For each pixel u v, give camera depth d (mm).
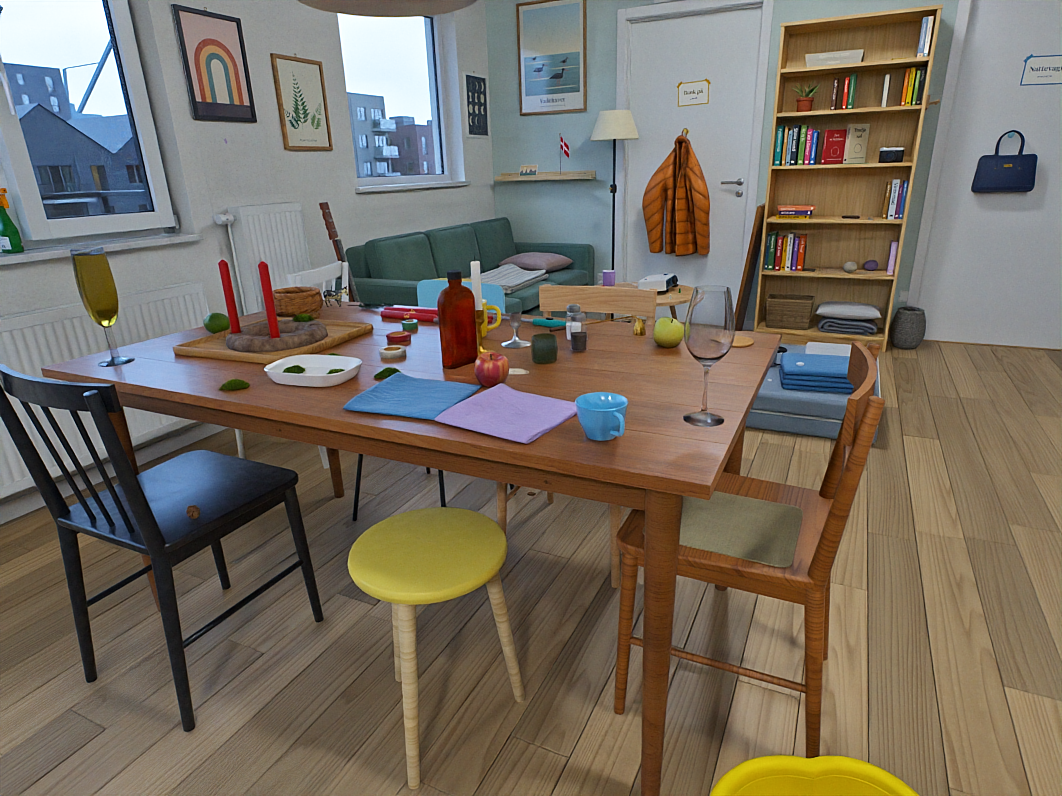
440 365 1470
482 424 1104
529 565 1994
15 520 2359
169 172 2837
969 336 4155
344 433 1276
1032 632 1649
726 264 4668
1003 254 3938
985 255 3979
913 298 4144
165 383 1405
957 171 3904
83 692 1554
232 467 1671
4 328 2182
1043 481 2400
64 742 1417
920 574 1896
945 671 1533
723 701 1469
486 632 1711
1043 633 1644
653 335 1553
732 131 4369
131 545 1340
